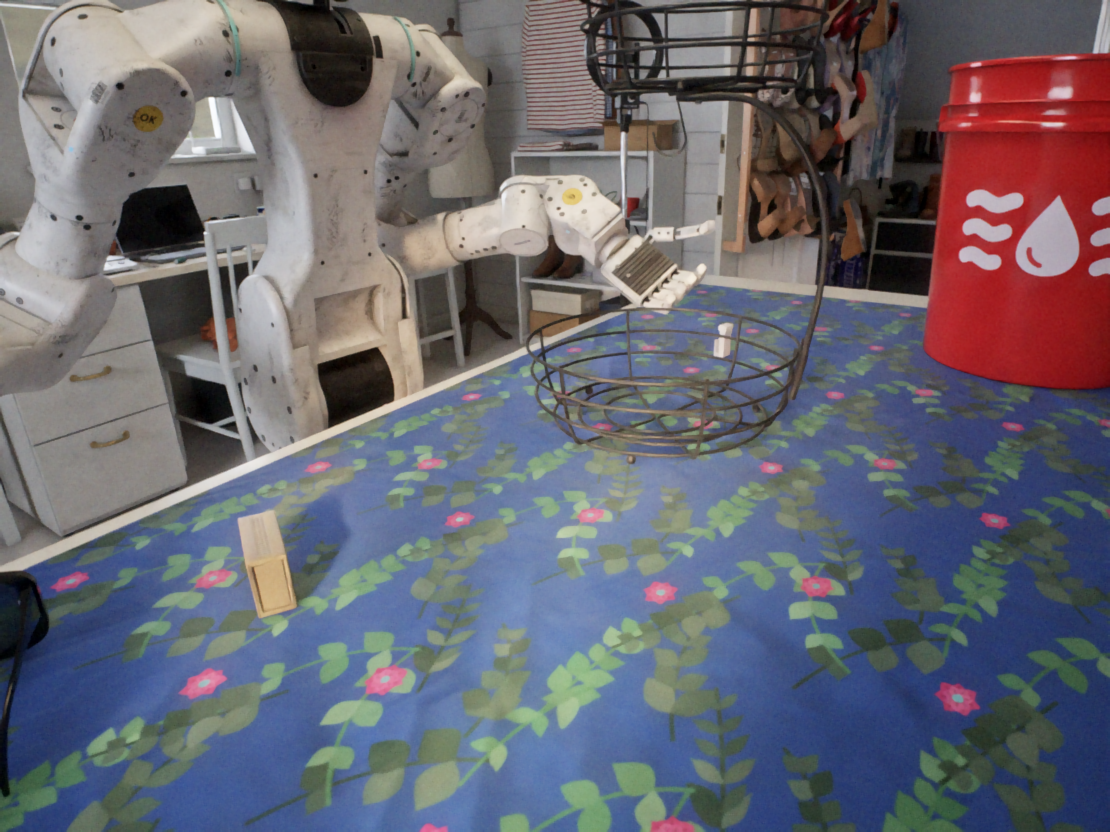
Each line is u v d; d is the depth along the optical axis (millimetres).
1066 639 422
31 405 1879
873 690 390
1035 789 325
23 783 342
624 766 348
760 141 2736
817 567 502
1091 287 766
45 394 1904
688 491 614
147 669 419
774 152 2666
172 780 344
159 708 390
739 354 983
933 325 928
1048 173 743
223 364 2119
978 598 463
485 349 3779
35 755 358
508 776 344
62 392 1939
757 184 2602
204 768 351
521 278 3710
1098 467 633
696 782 338
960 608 454
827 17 565
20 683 409
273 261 906
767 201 2645
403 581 500
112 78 639
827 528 551
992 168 787
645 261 995
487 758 355
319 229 871
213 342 2258
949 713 372
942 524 551
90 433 2024
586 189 1001
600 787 337
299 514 594
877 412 772
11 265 756
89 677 413
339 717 382
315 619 462
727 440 713
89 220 755
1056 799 320
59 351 773
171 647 438
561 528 563
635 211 3271
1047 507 570
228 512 600
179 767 352
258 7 746
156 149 718
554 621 455
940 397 809
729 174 2702
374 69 855
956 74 826
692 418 769
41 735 371
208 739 369
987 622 440
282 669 418
